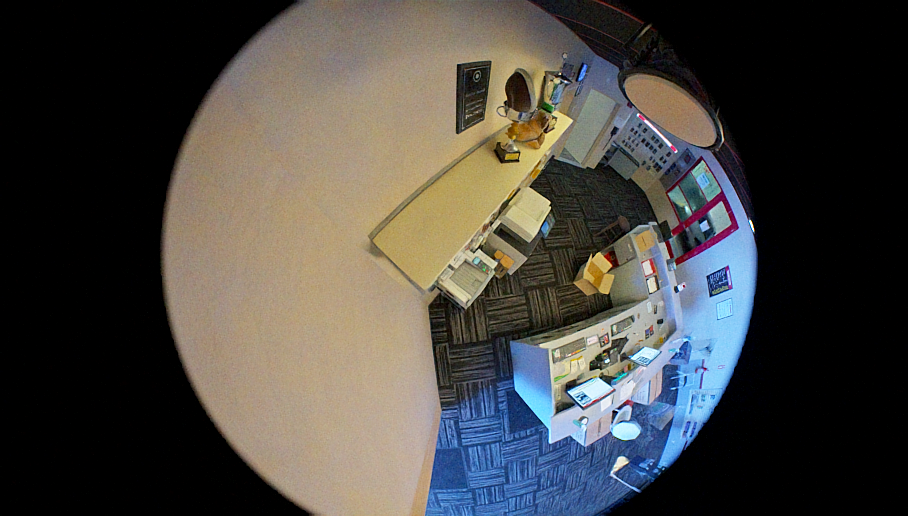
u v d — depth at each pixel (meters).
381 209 0.619
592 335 1.541
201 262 0.063
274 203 0.224
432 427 1.244
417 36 0.224
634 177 3.822
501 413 1.982
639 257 1.930
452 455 1.652
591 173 3.871
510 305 2.618
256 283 0.174
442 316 2.542
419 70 0.323
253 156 0.145
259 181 0.175
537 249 2.965
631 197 3.714
